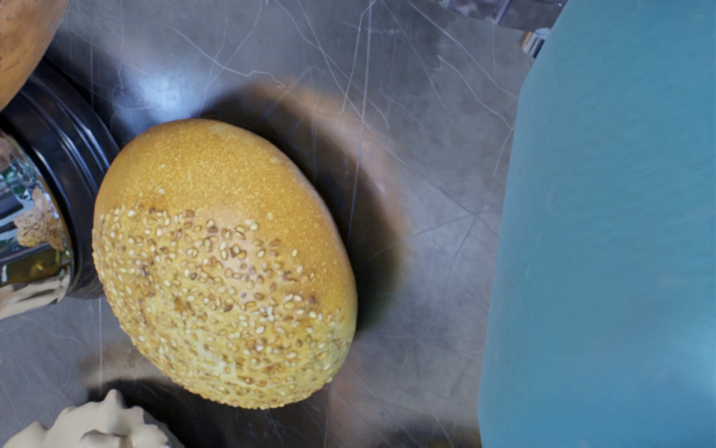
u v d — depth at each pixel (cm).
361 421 24.3
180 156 19.6
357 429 24.6
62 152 23.4
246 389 20.7
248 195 19.1
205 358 20.3
